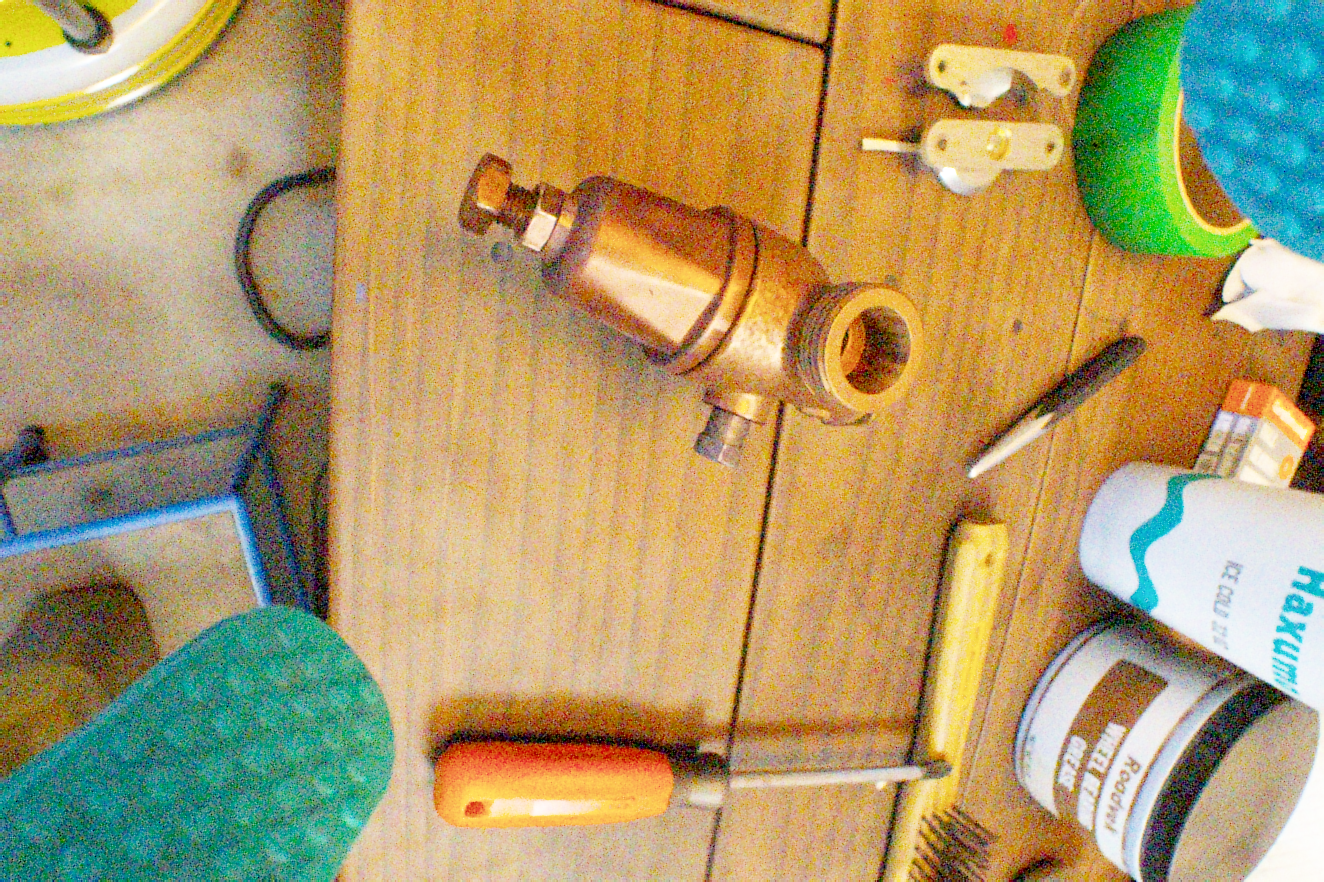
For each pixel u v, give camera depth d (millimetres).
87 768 50
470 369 209
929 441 285
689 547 253
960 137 238
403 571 215
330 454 201
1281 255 329
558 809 226
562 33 195
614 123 207
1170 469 326
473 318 205
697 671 267
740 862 303
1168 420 348
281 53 939
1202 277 333
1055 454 318
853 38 230
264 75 938
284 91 952
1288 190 53
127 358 955
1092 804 317
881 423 273
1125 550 318
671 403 236
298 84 957
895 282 260
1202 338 344
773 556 268
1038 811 390
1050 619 347
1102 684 330
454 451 213
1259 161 54
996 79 251
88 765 50
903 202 253
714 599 262
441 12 182
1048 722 342
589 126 205
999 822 376
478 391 211
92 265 912
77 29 649
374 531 209
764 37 219
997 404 296
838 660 295
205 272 969
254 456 792
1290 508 270
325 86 939
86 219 896
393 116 184
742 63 218
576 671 247
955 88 245
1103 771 313
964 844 304
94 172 887
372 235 189
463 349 206
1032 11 256
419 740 230
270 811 61
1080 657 346
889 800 332
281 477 1075
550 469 226
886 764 324
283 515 903
